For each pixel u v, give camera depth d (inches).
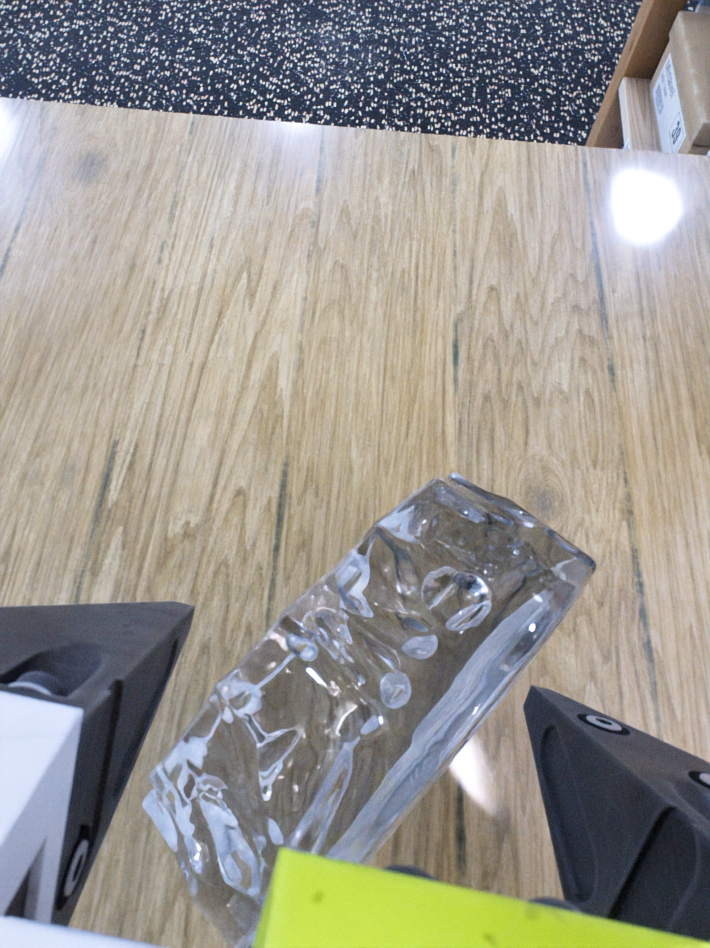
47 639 3.42
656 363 9.79
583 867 3.92
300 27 66.47
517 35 67.50
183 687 7.53
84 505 8.42
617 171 11.53
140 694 3.66
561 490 8.82
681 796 3.54
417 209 10.93
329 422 9.11
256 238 10.50
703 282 10.52
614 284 10.42
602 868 3.67
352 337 9.75
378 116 61.28
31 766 2.22
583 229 10.90
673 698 7.72
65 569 8.06
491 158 11.54
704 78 33.57
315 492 8.65
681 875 3.09
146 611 4.53
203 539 8.30
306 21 66.93
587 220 10.99
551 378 9.59
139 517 8.39
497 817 7.10
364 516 8.53
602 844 3.73
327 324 9.83
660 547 8.53
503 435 9.15
